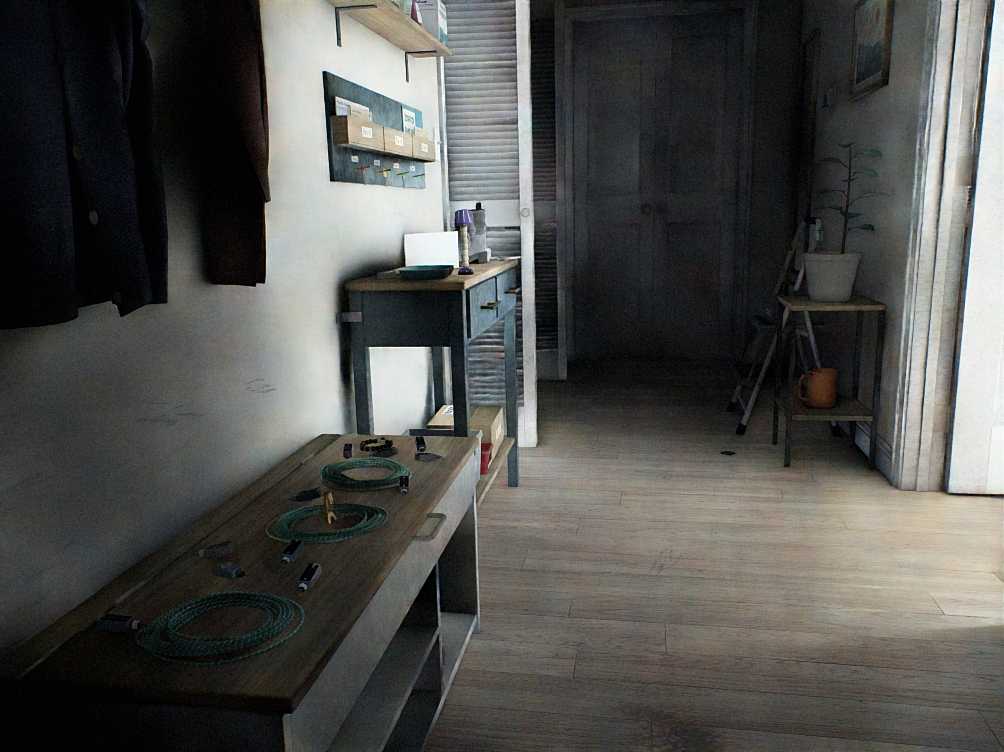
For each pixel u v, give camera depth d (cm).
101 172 103.8
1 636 97.5
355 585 110.8
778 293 373.2
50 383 104.8
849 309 287.7
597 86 488.5
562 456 323.3
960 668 171.6
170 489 131.4
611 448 332.2
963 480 267.8
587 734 152.9
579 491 283.0
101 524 114.9
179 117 133.1
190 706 88.5
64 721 91.3
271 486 152.7
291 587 110.8
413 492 146.8
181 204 133.8
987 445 264.6
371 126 210.0
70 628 101.7
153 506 126.9
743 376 349.0
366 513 133.8
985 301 255.7
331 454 171.5
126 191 107.4
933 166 254.0
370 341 204.8
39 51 92.3
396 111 244.3
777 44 466.8
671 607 199.9
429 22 250.4
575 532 247.4
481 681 170.8
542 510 266.1
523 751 148.6
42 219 93.2
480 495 228.2
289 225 174.2
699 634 187.1
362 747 121.6
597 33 482.3
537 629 191.2
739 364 375.0
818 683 167.2
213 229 138.4
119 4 107.4
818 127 413.6
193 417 137.8
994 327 256.9
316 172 188.3
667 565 223.1
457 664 169.7
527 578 217.5
